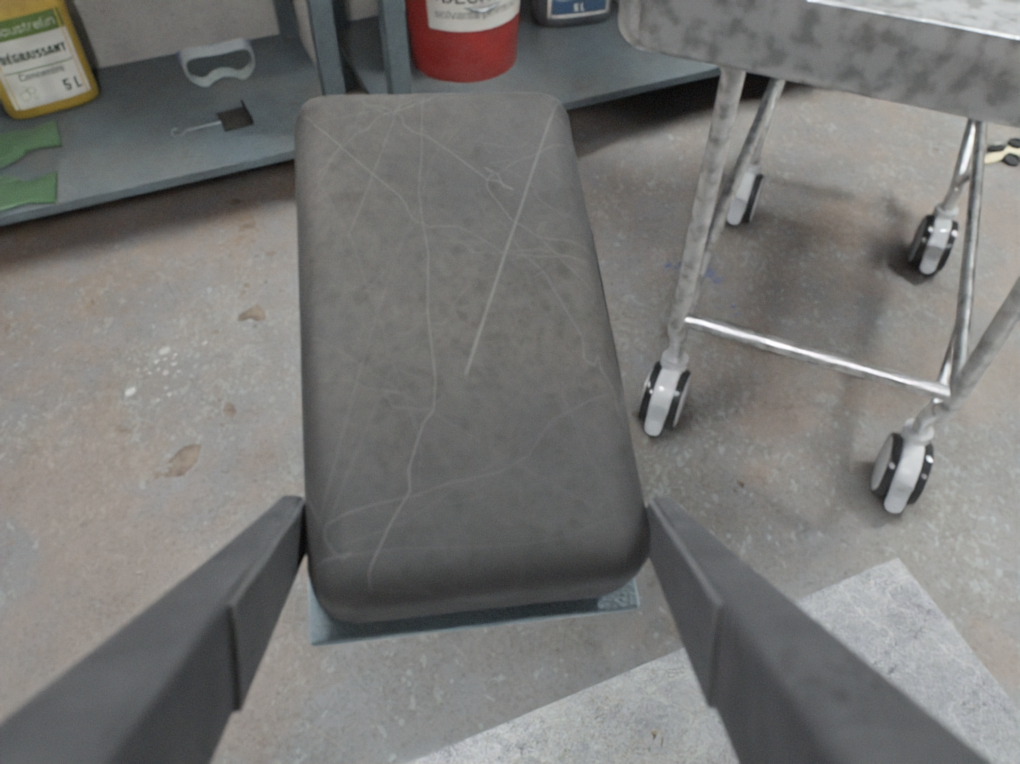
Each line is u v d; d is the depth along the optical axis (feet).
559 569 0.489
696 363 5.006
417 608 0.500
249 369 4.947
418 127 0.601
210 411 4.738
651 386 4.468
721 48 2.756
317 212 0.564
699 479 4.464
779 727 0.298
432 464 0.498
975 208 4.521
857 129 6.655
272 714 3.644
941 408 3.756
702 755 1.072
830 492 4.417
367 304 0.537
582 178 6.198
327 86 5.277
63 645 3.838
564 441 0.514
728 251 5.675
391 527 0.479
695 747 1.079
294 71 6.147
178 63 6.211
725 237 5.770
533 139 0.609
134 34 6.199
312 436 0.506
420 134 0.599
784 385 4.899
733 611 0.359
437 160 0.591
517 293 0.554
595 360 0.542
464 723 3.627
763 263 5.598
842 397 4.843
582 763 1.065
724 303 5.344
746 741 0.334
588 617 3.950
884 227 5.856
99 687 0.285
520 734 1.087
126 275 5.471
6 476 4.440
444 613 0.529
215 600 0.358
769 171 6.276
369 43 6.425
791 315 5.278
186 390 4.837
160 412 4.730
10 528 4.235
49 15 5.354
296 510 0.489
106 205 5.947
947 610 3.986
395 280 0.547
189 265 5.539
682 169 6.282
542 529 0.490
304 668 3.779
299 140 0.598
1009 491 4.429
